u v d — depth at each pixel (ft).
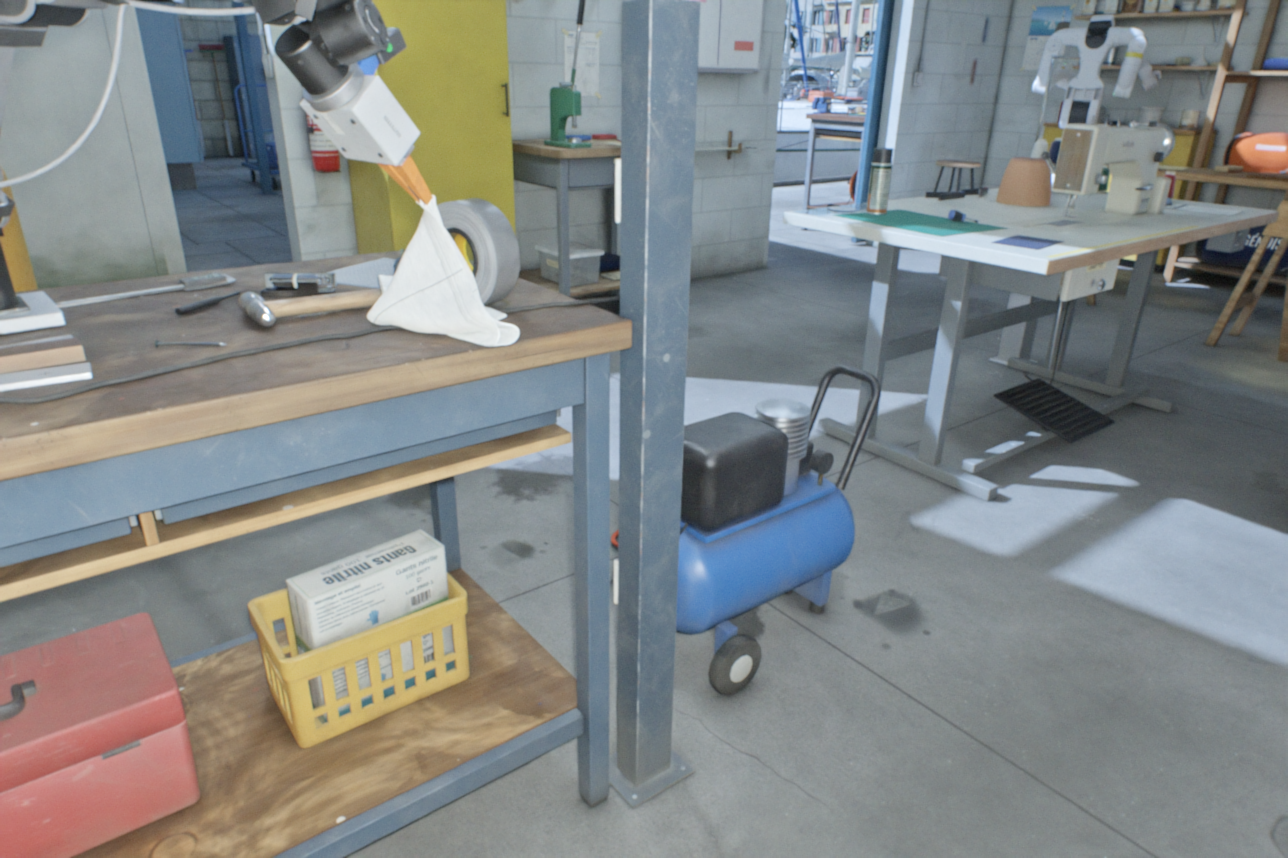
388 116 3.079
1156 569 7.203
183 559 7.055
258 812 3.880
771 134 17.065
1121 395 10.473
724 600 5.412
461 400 3.377
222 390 2.824
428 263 3.494
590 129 14.469
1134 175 9.054
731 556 5.456
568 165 12.299
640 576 4.308
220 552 7.167
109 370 2.986
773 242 20.957
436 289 3.455
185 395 2.775
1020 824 4.707
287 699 4.269
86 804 3.592
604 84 14.353
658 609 4.477
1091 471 8.990
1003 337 12.298
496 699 4.607
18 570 2.780
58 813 3.531
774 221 23.973
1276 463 9.272
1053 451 9.456
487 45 11.400
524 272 14.303
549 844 4.526
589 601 4.184
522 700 4.604
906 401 10.830
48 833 3.536
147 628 4.062
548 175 12.561
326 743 4.284
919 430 9.946
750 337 13.336
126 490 2.721
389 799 3.978
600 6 13.839
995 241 7.539
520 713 4.510
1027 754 5.197
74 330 3.421
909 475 8.814
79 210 14.856
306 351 3.227
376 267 4.589
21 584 2.728
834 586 6.868
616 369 11.776
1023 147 21.107
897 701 5.616
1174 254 17.352
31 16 2.865
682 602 5.404
